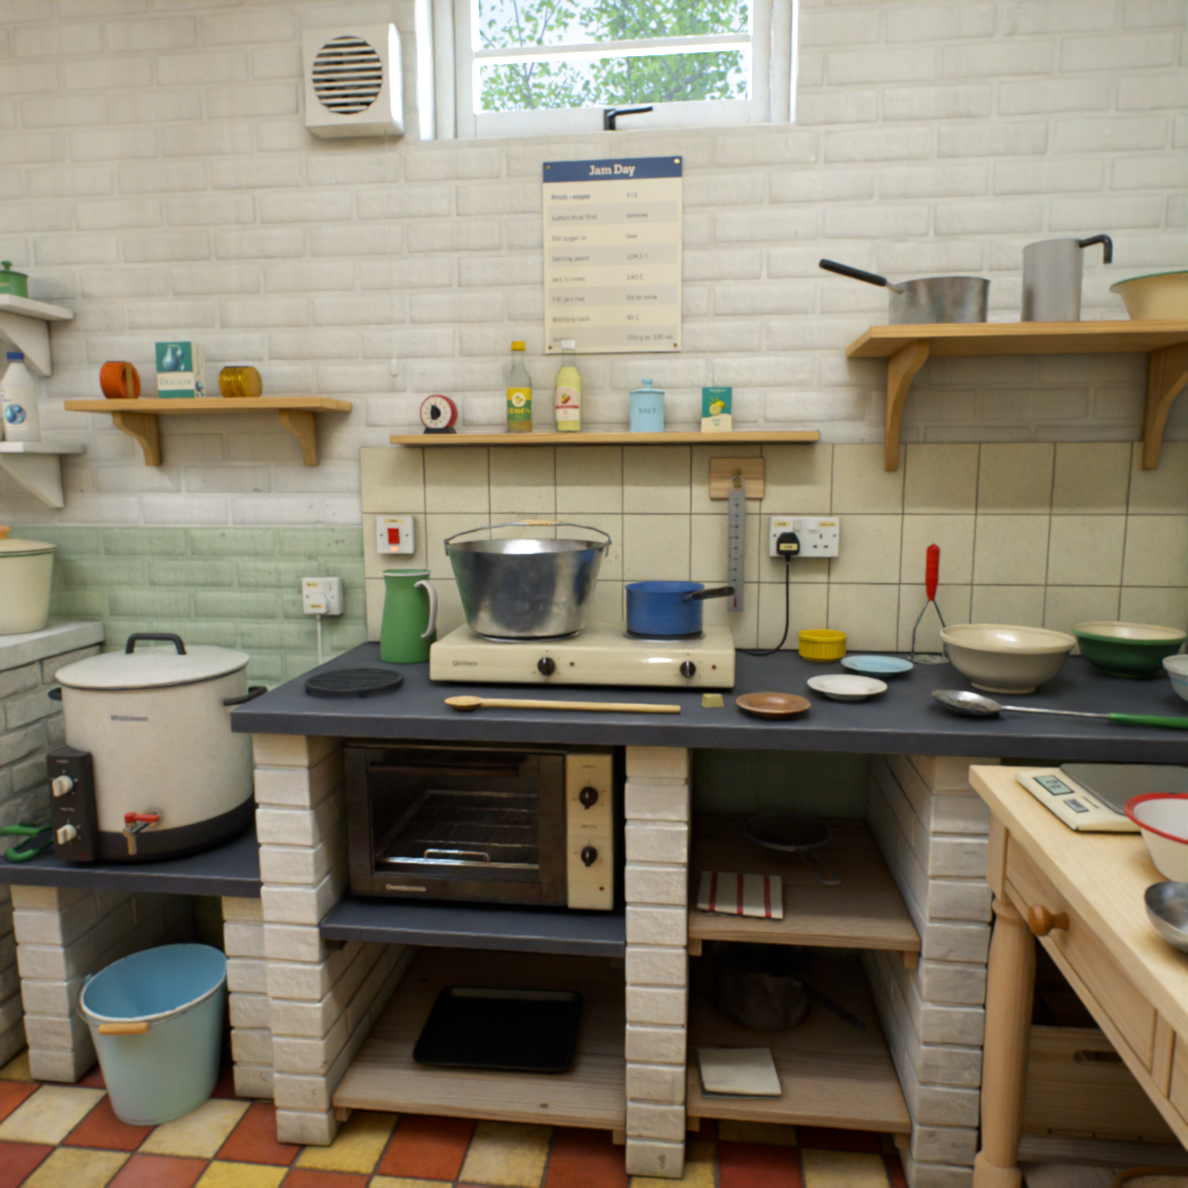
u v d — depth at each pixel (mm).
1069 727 1400
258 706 1545
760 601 1983
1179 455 1837
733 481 1939
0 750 1885
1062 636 1656
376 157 1954
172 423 2097
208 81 1974
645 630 1693
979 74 1791
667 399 1954
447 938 1586
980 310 1616
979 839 1446
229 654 1877
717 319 1920
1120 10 1747
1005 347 1738
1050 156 1799
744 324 1912
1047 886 1111
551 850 1612
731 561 1942
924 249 1849
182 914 2223
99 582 2178
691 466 1961
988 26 1776
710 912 1583
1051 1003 1799
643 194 1896
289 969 1627
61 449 2049
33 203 2063
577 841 1605
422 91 1946
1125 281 1628
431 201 1954
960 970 1478
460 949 2204
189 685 1727
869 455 1911
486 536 2035
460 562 1676
